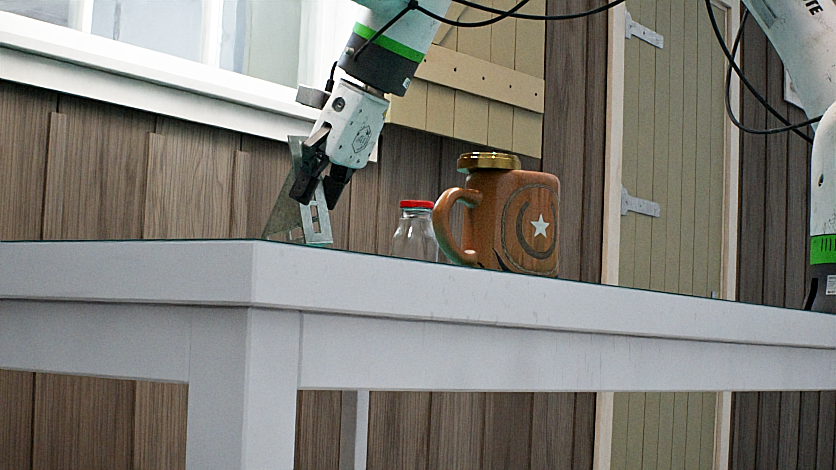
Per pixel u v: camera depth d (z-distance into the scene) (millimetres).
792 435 5874
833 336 1259
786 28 1831
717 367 1082
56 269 736
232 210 3007
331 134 2050
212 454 681
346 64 2052
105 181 2715
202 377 688
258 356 679
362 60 2039
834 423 6361
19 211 2538
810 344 1213
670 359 1018
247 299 664
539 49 3850
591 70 4340
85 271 724
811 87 1807
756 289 5502
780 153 5744
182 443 2882
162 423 2836
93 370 730
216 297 674
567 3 4236
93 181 2689
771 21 1848
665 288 4774
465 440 3756
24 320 762
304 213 2092
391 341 761
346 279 715
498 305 823
